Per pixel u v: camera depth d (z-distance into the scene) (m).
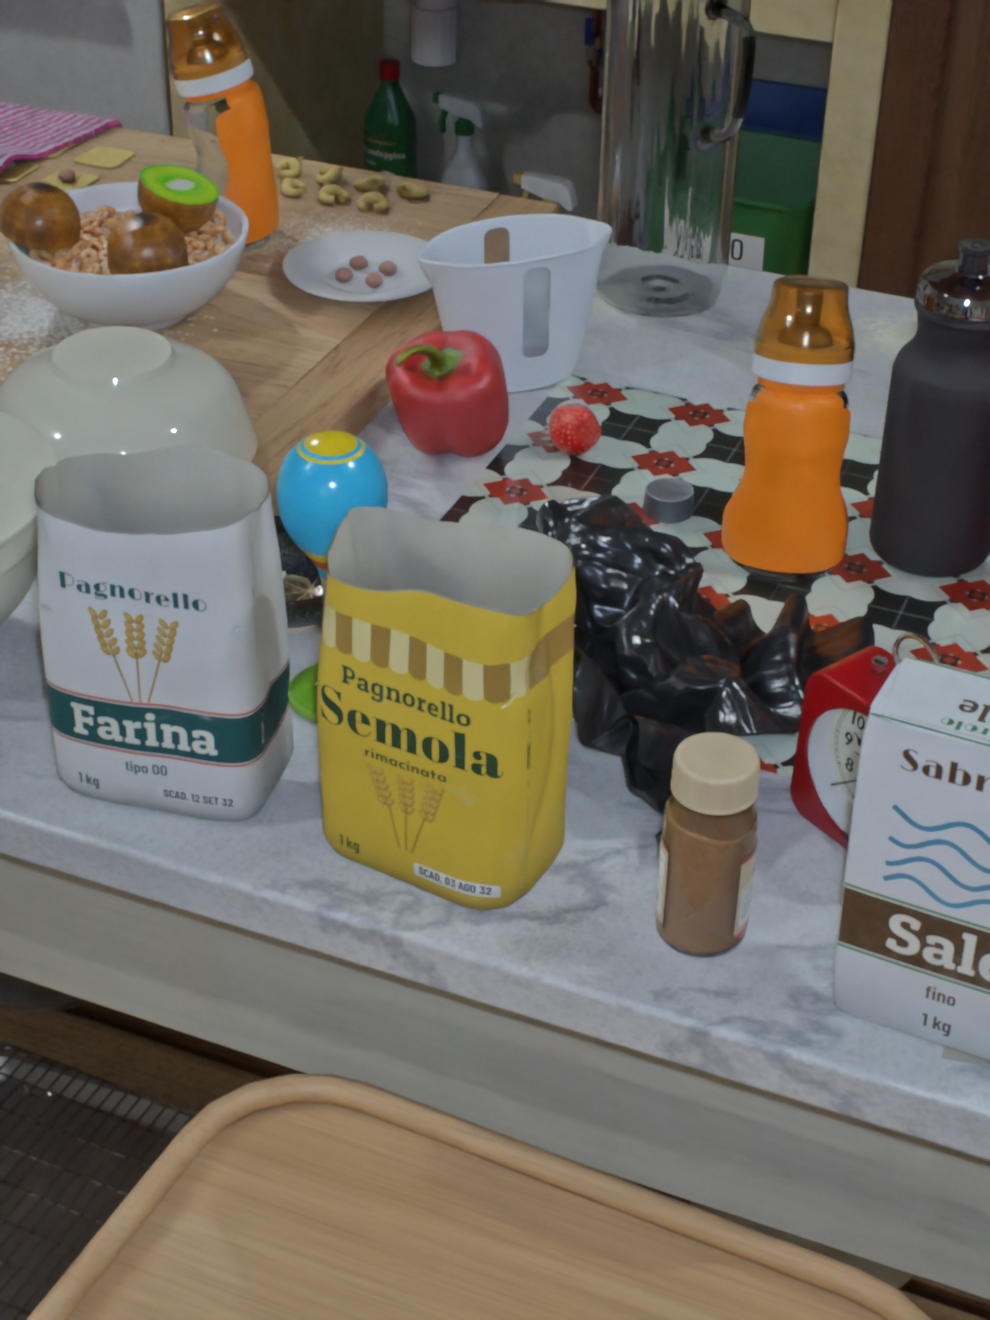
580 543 1.159
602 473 1.346
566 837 1.046
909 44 2.644
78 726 1.034
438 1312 0.921
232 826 1.049
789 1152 1.056
